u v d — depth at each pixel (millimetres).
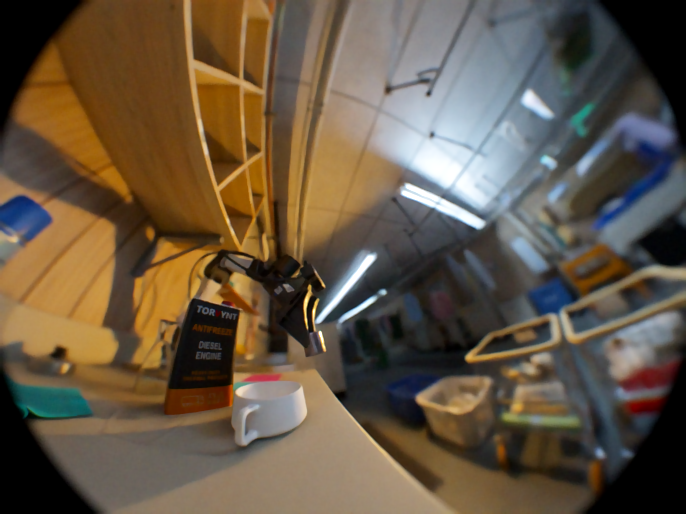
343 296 4762
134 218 207
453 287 1426
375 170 1340
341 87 705
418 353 3159
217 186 294
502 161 1208
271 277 324
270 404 102
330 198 1561
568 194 800
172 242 341
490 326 1829
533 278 1376
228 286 661
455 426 404
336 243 2268
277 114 714
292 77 601
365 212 1817
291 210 1606
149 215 258
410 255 3048
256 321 1363
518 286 1618
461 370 1283
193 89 111
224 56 150
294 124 884
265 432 78
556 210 1013
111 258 143
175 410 68
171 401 72
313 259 2550
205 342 154
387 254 2826
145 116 97
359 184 1462
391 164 1295
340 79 657
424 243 2716
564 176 805
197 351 137
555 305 839
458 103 753
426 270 4051
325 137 1016
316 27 356
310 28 357
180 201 270
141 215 230
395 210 1854
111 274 141
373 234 2224
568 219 847
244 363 693
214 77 147
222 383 141
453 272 1332
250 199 558
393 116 904
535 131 755
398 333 4505
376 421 854
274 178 1239
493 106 695
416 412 723
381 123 957
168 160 182
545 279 1179
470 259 1579
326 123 921
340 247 2372
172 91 94
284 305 267
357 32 396
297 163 1168
